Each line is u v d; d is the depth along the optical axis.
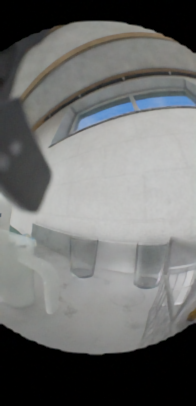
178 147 0.267
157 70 0.431
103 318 0.054
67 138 0.629
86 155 0.467
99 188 0.371
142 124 0.373
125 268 0.216
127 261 0.222
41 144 0.883
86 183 0.408
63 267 0.220
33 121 1.396
